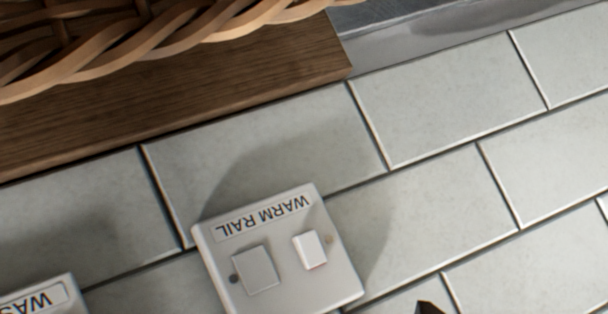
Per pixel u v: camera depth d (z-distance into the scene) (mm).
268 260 681
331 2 472
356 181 754
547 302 789
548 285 796
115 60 415
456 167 800
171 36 432
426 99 814
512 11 909
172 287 658
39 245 630
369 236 739
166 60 708
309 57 764
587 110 890
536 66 883
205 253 666
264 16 451
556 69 892
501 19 899
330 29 783
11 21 403
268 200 700
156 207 674
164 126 689
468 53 853
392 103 797
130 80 690
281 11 462
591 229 838
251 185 713
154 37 422
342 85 782
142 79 694
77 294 617
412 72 818
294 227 701
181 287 661
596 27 937
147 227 666
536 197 825
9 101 398
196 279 668
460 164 802
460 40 867
